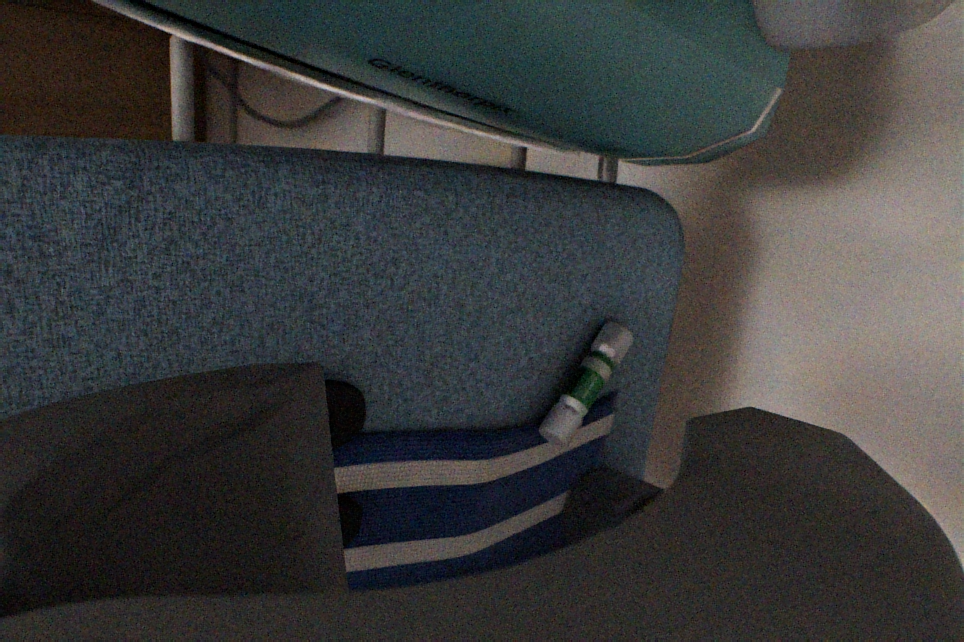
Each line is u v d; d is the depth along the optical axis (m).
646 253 0.269
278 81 0.705
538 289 0.240
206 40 0.149
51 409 0.069
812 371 0.334
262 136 0.763
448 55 0.150
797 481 0.058
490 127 0.212
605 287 0.262
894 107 0.271
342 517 0.214
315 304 0.187
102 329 0.153
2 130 0.722
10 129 0.727
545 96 0.172
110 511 0.063
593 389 0.258
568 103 0.177
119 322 0.155
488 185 0.210
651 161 0.239
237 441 0.082
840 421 0.329
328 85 0.173
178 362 0.168
